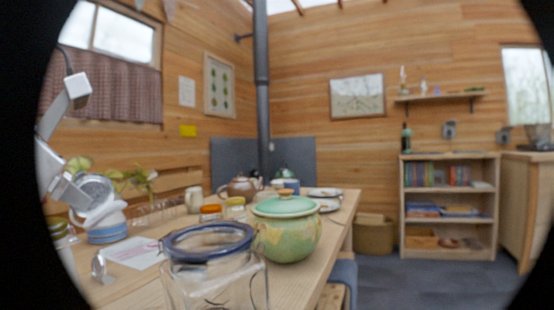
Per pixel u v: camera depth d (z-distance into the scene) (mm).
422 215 1845
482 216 1714
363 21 2255
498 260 1629
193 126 1691
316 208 509
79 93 219
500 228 1767
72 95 214
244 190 1046
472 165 1931
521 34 1745
